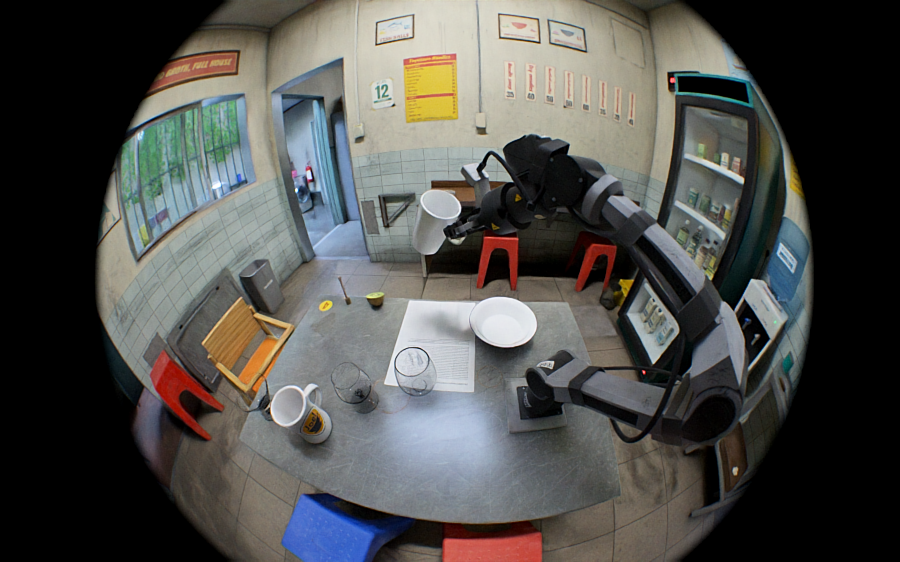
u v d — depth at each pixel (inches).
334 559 7.03
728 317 3.04
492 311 25.27
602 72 38.35
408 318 25.36
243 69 26.42
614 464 10.44
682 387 4.98
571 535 16.40
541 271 81.90
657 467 21.20
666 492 14.65
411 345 22.22
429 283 77.50
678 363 4.23
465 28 36.82
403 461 12.87
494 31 36.71
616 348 50.57
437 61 44.80
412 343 22.44
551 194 8.71
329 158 104.14
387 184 70.67
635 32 21.39
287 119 126.85
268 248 69.94
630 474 23.01
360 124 56.86
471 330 23.75
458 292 73.24
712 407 2.54
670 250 4.78
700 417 2.89
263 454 10.41
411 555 16.04
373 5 28.79
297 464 10.87
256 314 27.57
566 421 14.34
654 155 49.94
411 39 39.72
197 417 24.05
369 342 22.50
